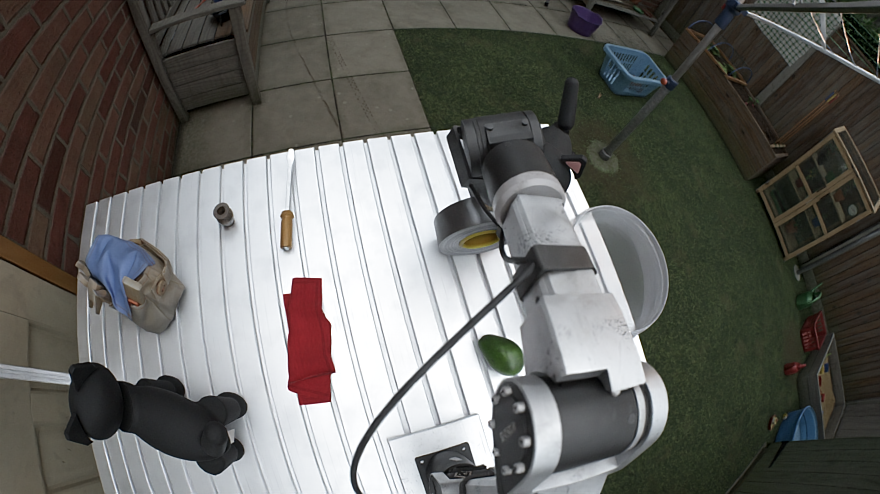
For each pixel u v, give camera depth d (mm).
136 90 939
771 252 2074
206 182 584
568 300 186
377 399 505
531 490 152
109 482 296
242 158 1443
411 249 619
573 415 147
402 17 2091
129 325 441
